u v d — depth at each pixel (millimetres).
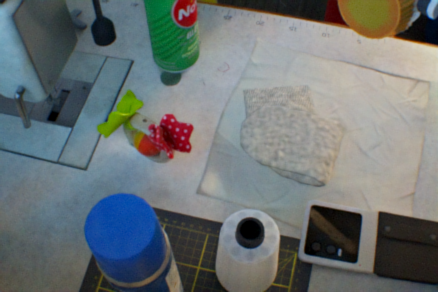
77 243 545
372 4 355
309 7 1839
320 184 573
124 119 547
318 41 707
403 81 665
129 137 587
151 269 340
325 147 584
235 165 597
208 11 743
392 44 705
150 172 594
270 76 671
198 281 518
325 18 1153
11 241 545
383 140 614
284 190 578
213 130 626
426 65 684
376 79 668
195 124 631
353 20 376
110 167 598
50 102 622
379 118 632
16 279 520
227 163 599
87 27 730
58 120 635
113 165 600
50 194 579
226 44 705
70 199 575
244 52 696
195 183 586
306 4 1849
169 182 587
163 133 534
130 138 588
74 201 574
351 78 669
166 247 356
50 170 597
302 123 609
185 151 545
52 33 509
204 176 590
